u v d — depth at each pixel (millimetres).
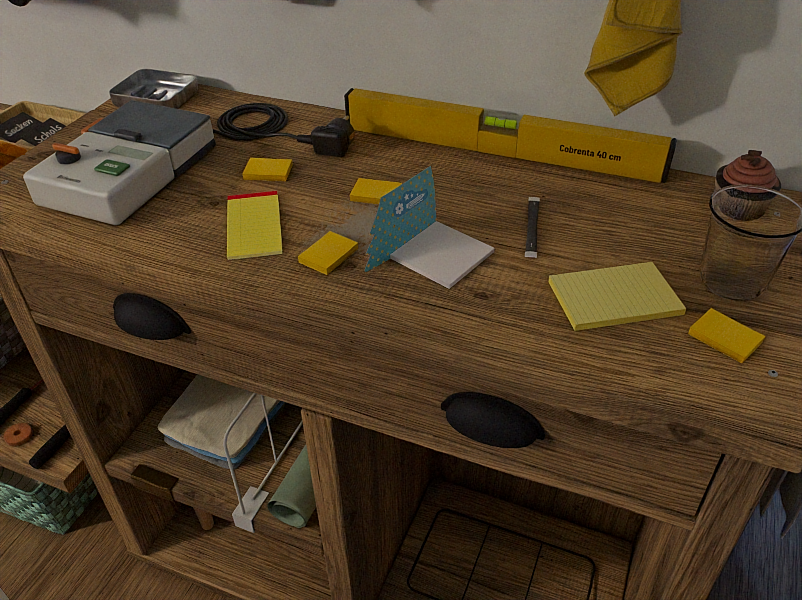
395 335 658
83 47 1105
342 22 914
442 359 652
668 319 665
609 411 611
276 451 1138
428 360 660
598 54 747
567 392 616
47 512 1373
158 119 878
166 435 1136
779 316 666
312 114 977
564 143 848
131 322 796
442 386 701
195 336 809
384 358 708
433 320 668
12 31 1141
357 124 934
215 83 1051
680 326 657
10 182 858
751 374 612
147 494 1261
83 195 769
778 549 1401
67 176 782
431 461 1361
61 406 1046
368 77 948
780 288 695
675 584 752
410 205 731
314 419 818
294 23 941
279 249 745
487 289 700
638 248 745
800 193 817
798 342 640
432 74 911
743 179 753
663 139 816
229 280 716
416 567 1248
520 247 749
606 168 849
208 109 992
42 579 1377
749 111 794
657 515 698
